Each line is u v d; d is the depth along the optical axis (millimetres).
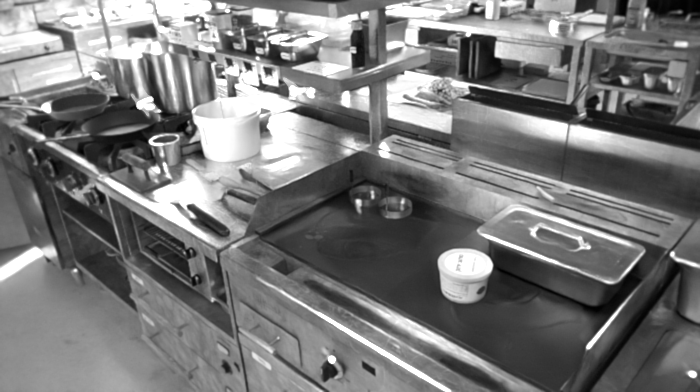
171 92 2325
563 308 1228
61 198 2669
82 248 2816
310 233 1551
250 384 1708
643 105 3812
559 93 3736
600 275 1155
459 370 1116
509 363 1092
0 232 3232
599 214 1373
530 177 1566
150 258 2044
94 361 2449
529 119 1692
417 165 1669
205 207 1712
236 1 1848
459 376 1070
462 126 1869
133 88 2538
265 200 1556
